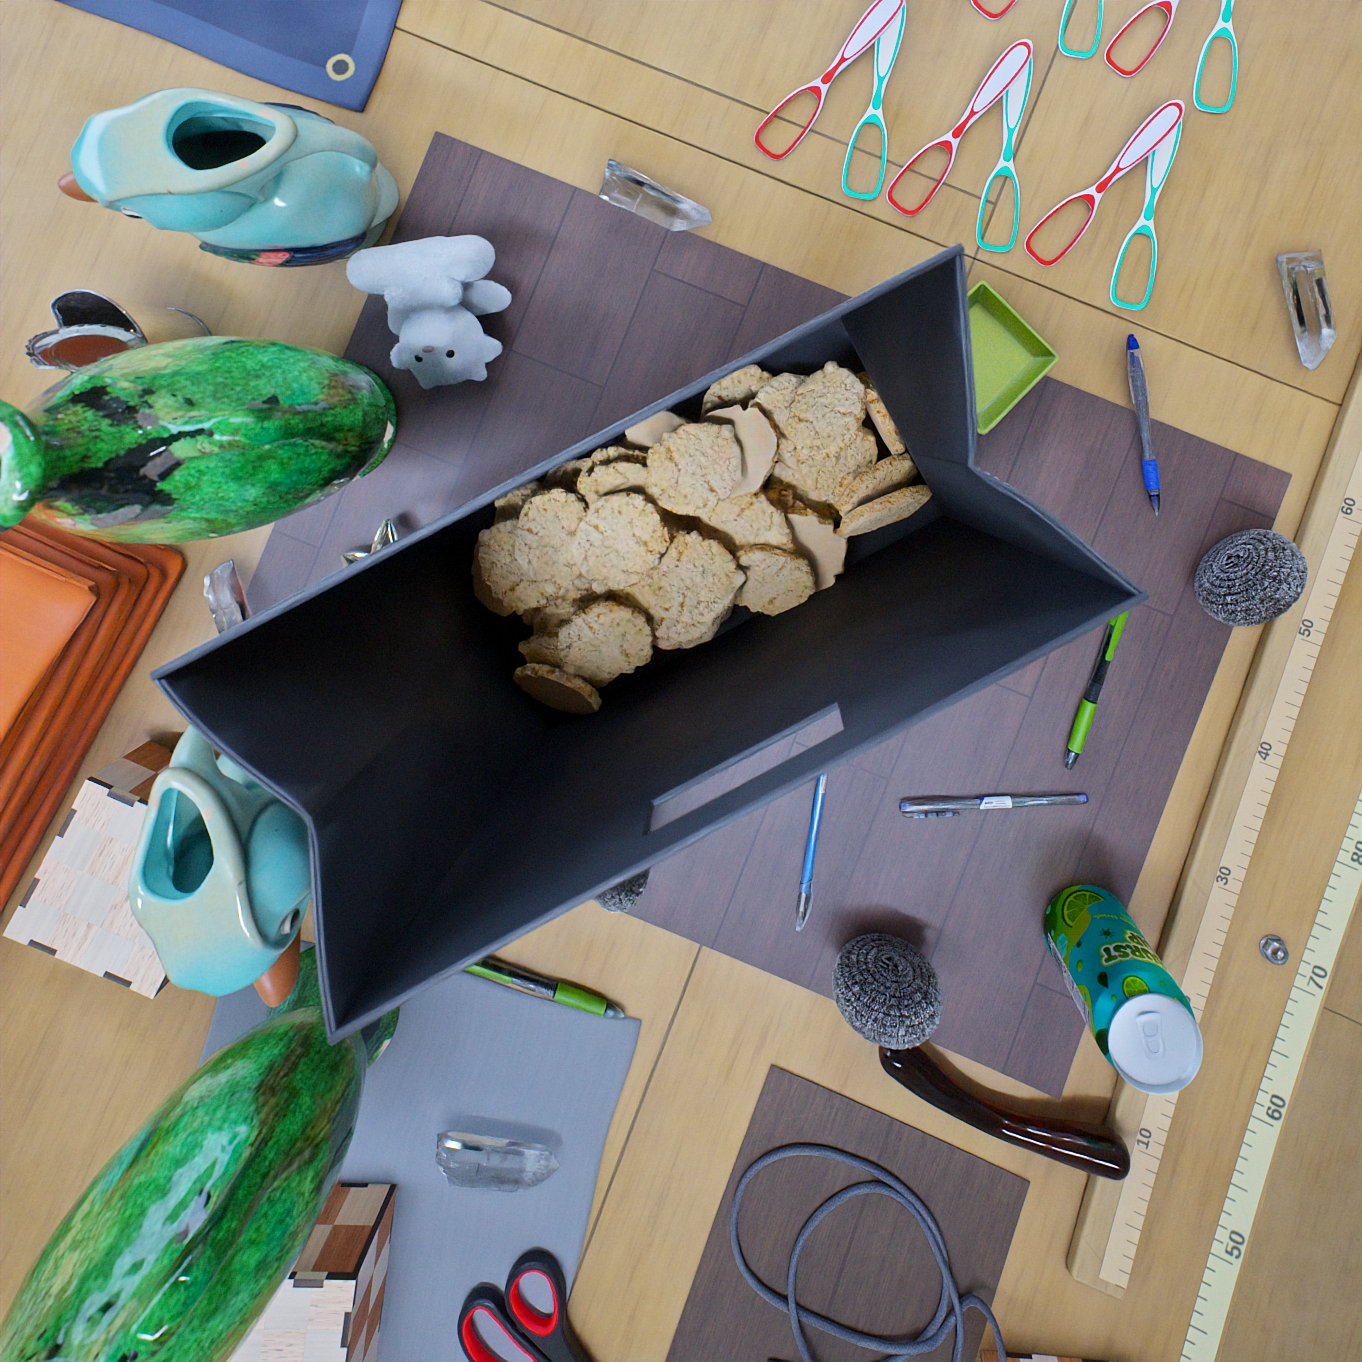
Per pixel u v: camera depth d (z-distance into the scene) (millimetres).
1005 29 685
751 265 680
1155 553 675
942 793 671
